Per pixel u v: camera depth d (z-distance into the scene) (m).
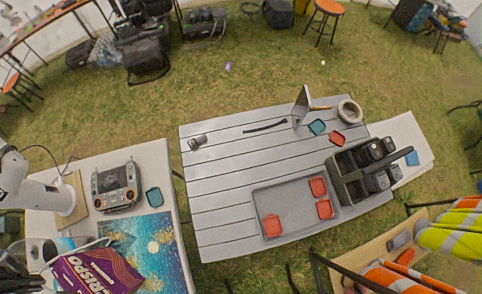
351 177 0.425
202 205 0.519
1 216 0.781
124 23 1.297
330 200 0.519
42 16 1.077
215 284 0.989
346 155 0.528
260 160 0.570
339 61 1.679
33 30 0.991
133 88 1.523
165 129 1.381
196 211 0.513
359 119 0.587
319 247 1.071
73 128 1.377
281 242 0.481
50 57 1.773
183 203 1.182
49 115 1.461
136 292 0.411
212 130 0.607
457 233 0.405
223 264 1.024
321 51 1.724
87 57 1.617
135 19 1.372
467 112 1.521
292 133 0.604
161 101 1.478
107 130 1.382
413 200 1.155
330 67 1.639
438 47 2.056
